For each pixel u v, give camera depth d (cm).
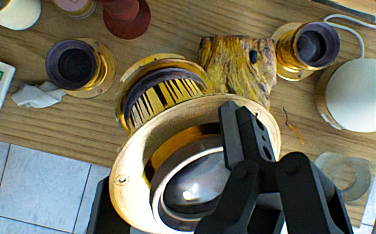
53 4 53.7
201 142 15.5
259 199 12.2
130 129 20.9
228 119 14.6
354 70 49.4
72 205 139.1
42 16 53.6
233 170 12.5
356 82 48.2
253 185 11.6
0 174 135.8
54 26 53.9
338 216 11.0
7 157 135.9
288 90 58.1
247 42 44.7
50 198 138.1
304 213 9.7
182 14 55.8
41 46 53.8
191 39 56.1
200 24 56.1
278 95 58.0
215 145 15.3
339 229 9.7
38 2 52.4
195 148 15.3
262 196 11.9
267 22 57.2
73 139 55.0
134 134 15.3
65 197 138.7
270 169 12.1
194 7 55.9
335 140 59.3
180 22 55.8
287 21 57.5
